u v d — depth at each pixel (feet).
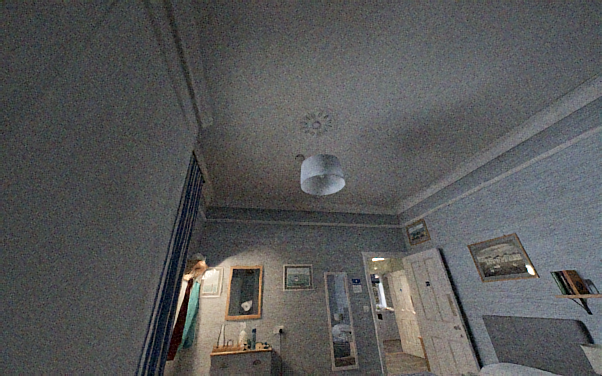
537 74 6.016
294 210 13.195
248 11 4.466
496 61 5.632
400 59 5.490
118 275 1.192
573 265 6.526
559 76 6.098
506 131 8.107
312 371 9.578
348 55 5.351
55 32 0.714
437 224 11.430
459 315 9.427
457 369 9.419
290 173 10.217
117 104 1.084
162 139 1.620
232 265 10.969
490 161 9.051
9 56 0.590
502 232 8.437
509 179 8.328
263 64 5.475
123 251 1.223
